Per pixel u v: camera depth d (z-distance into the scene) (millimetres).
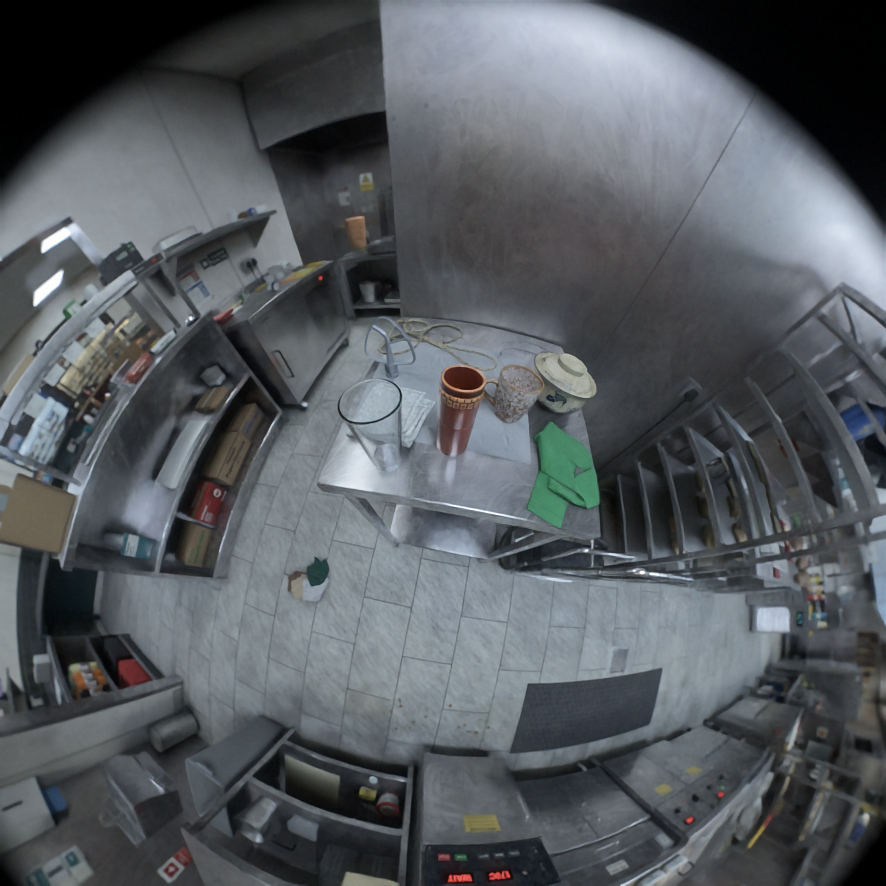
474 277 392
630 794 389
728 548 318
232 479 1170
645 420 653
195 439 786
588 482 376
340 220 1020
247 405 1232
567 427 417
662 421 607
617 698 946
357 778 709
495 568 1216
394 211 223
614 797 418
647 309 277
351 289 1704
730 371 236
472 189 156
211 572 1038
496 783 603
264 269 846
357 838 366
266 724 852
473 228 255
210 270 485
